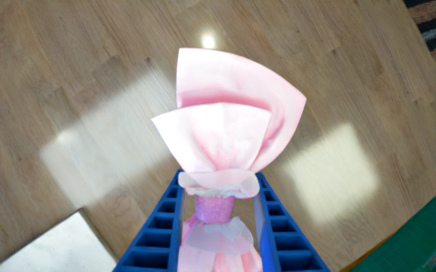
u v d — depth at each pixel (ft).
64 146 1.526
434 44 4.029
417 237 3.887
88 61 1.486
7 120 1.488
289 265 0.477
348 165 1.626
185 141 0.563
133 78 1.510
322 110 1.584
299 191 1.625
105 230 1.588
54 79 1.484
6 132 1.495
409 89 1.601
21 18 1.428
